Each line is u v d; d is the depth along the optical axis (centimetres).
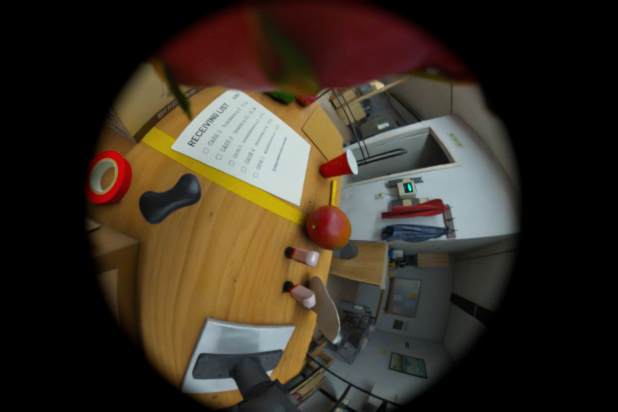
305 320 24.4
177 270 9.0
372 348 114.6
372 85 195.2
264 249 19.7
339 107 296.0
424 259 149.3
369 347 119.3
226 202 15.7
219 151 14.7
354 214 160.8
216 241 13.9
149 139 6.2
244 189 18.0
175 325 5.9
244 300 15.1
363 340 123.8
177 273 8.9
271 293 19.1
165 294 6.7
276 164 23.3
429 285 152.9
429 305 128.8
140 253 5.5
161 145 7.8
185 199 10.8
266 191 21.3
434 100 94.6
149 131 5.8
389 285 227.4
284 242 23.2
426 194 93.8
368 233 134.3
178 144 9.7
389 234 106.5
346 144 254.4
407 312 157.5
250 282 16.7
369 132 470.6
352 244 144.5
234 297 14.0
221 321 10.9
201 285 10.9
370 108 493.0
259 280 17.9
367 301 244.8
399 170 207.5
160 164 8.1
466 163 55.4
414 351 70.2
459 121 57.5
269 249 20.5
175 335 5.1
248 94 18.0
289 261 23.5
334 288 182.6
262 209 20.3
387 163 206.9
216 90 12.6
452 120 67.3
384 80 301.8
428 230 74.3
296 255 19.9
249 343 12.0
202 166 12.9
